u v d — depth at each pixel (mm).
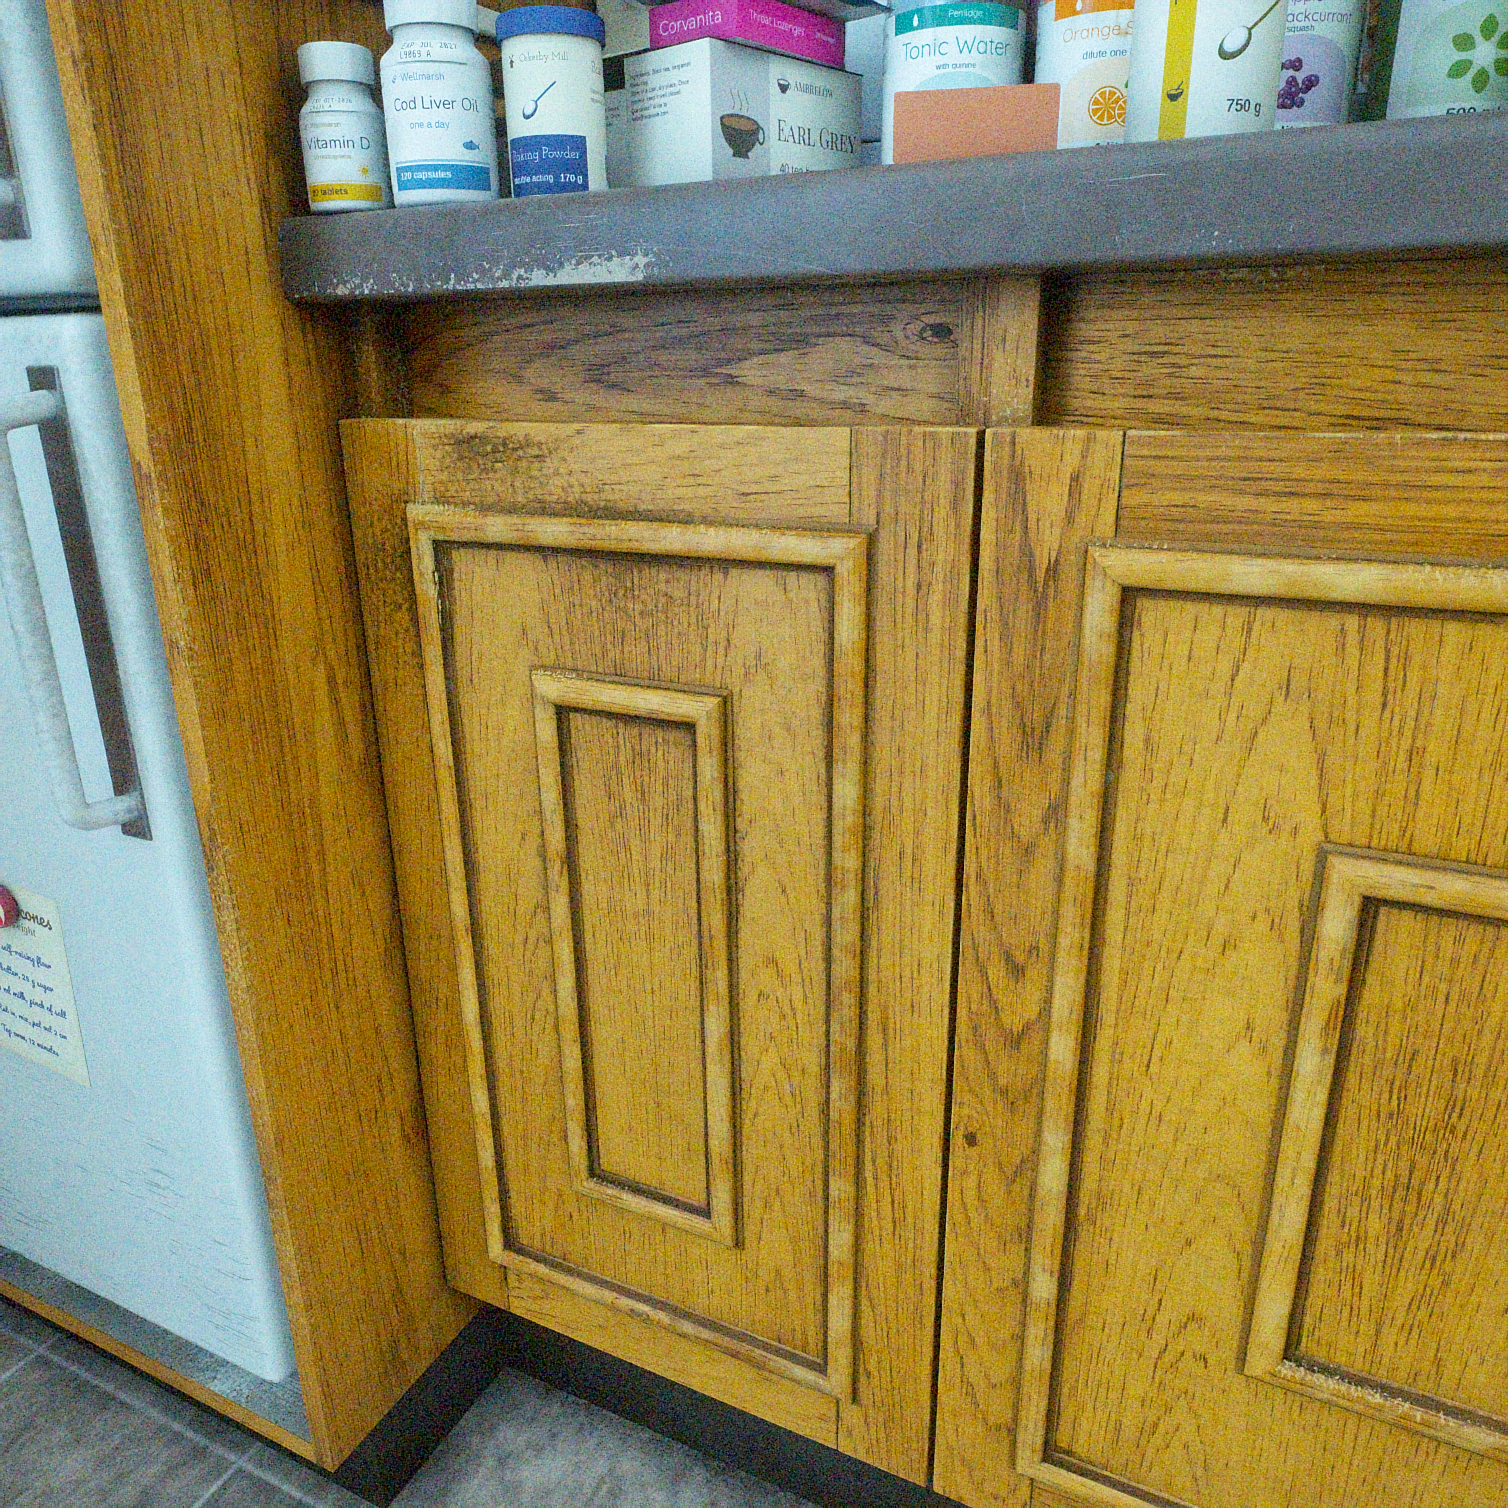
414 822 780
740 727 642
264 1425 858
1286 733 514
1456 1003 516
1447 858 500
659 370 644
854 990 652
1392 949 521
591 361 661
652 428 610
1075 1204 635
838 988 654
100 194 562
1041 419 560
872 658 592
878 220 502
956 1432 725
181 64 587
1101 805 556
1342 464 473
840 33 662
